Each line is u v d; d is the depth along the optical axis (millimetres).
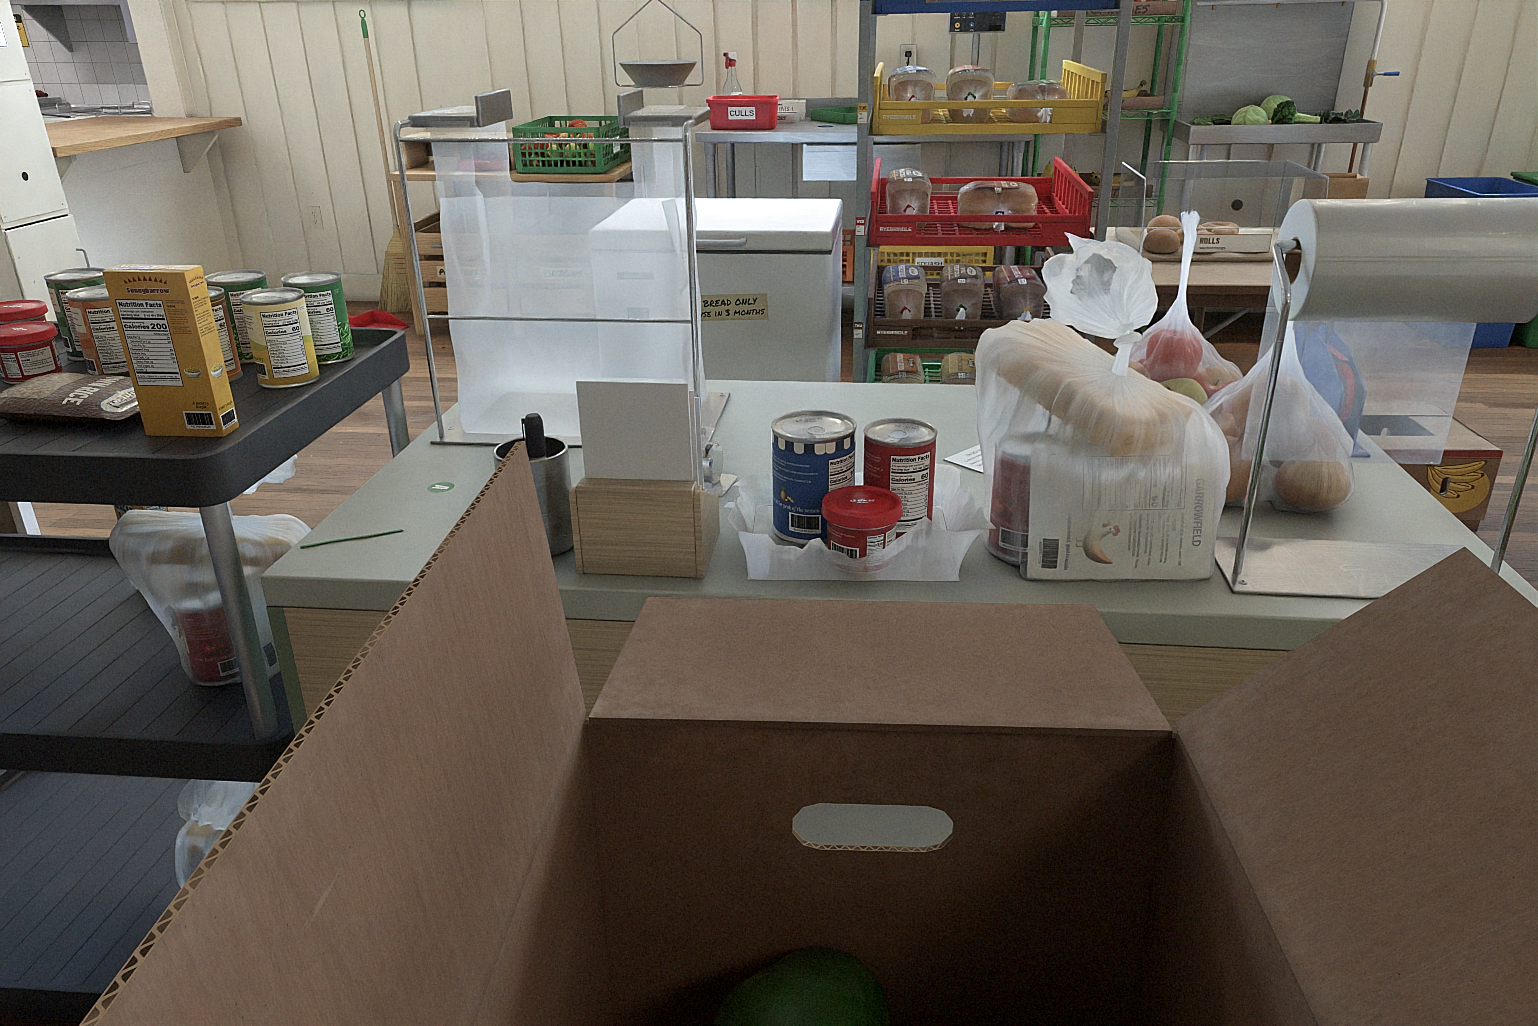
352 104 5341
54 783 1889
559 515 1094
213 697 1385
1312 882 422
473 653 414
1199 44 4776
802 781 565
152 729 1327
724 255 2863
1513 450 3619
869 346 2838
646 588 1043
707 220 2975
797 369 2968
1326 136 4371
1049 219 2662
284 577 1077
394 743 344
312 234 5614
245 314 1360
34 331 1414
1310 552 1084
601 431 1031
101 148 4441
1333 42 4721
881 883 589
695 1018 637
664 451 1033
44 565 1727
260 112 5392
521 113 5257
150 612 1586
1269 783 471
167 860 1712
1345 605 997
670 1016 637
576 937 547
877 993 576
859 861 584
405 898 343
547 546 516
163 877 1679
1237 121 4477
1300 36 4724
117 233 4901
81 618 1574
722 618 665
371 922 321
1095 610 672
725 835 581
